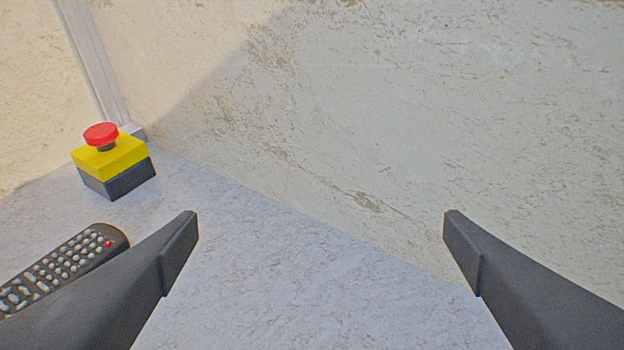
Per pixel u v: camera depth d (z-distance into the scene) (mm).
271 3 375
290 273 443
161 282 115
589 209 295
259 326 397
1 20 528
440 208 377
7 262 490
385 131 370
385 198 413
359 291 418
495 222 349
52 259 464
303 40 374
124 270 104
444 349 365
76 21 566
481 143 320
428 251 414
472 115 313
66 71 604
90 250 470
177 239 125
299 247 470
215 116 520
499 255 110
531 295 92
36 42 564
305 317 400
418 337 375
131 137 579
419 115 341
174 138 614
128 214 538
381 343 374
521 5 257
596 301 89
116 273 102
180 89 538
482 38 281
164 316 414
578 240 312
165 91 562
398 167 383
